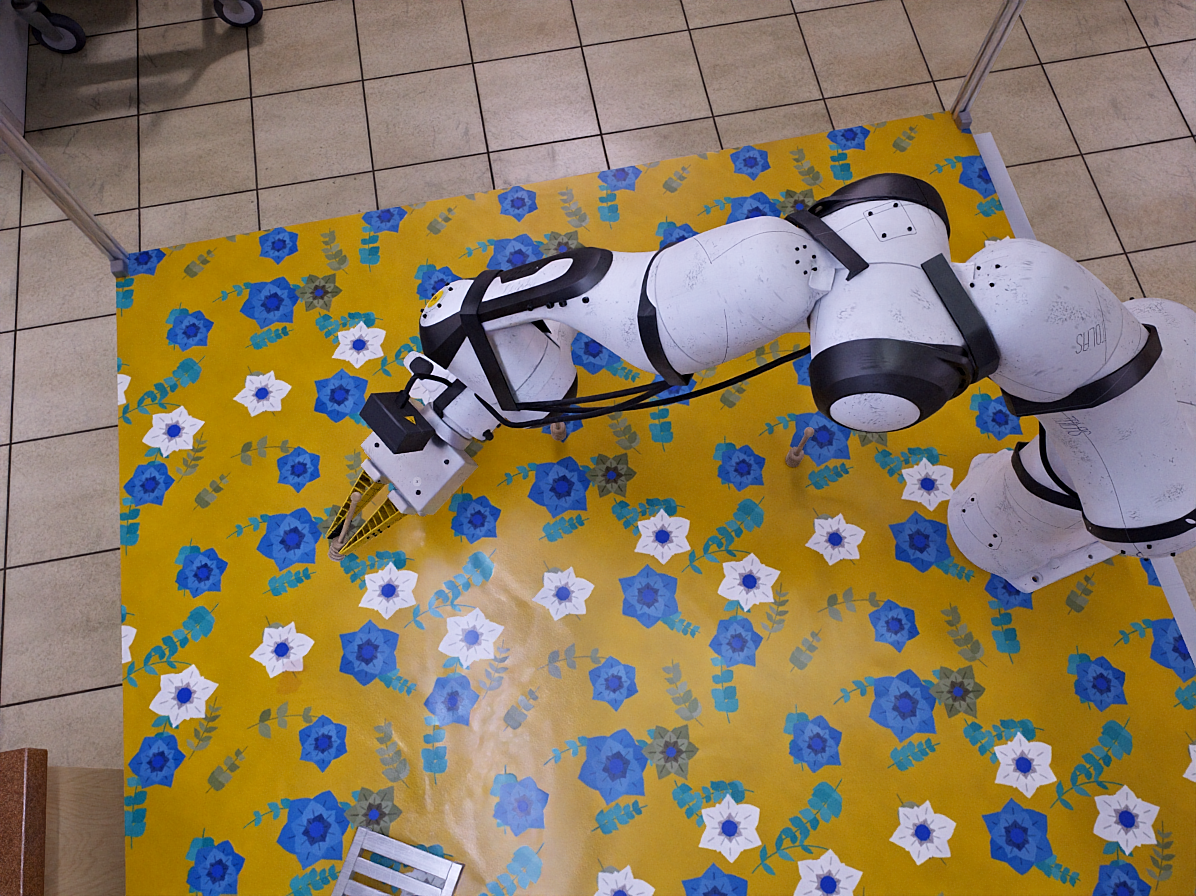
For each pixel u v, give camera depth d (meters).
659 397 1.239
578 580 1.153
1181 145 2.322
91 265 2.247
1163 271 2.197
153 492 1.202
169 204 2.305
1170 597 1.138
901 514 1.177
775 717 1.092
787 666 1.113
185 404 1.245
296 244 1.331
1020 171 2.302
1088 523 0.837
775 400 1.235
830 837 1.046
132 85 2.438
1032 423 1.218
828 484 1.192
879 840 1.044
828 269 0.708
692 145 2.345
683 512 1.182
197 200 2.308
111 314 2.199
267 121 2.391
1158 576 1.147
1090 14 2.474
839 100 2.387
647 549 1.166
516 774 1.074
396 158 2.344
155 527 1.186
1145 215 2.252
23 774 0.979
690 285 0.721
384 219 1.344
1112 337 0.697
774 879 1.032
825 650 1.119
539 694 1.106
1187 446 0.772
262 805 1.067
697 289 0.717
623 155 2.337
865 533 1.169
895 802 1.058
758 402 1.234
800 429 1.220
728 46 2.454
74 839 1.095
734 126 2.363
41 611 1.952
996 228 1.323
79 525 2.017
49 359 2.159
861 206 0.720
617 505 1.187
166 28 2.504
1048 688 1.099
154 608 1.149
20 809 0.967
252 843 1.053
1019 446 1.048
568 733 1.090
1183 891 1.022
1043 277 0.663
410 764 1.080
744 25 2.479
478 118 2.384
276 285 1.308
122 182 2.331
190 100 2.418
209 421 1.236
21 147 1.084
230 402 1.245
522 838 1.050
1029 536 1.046
